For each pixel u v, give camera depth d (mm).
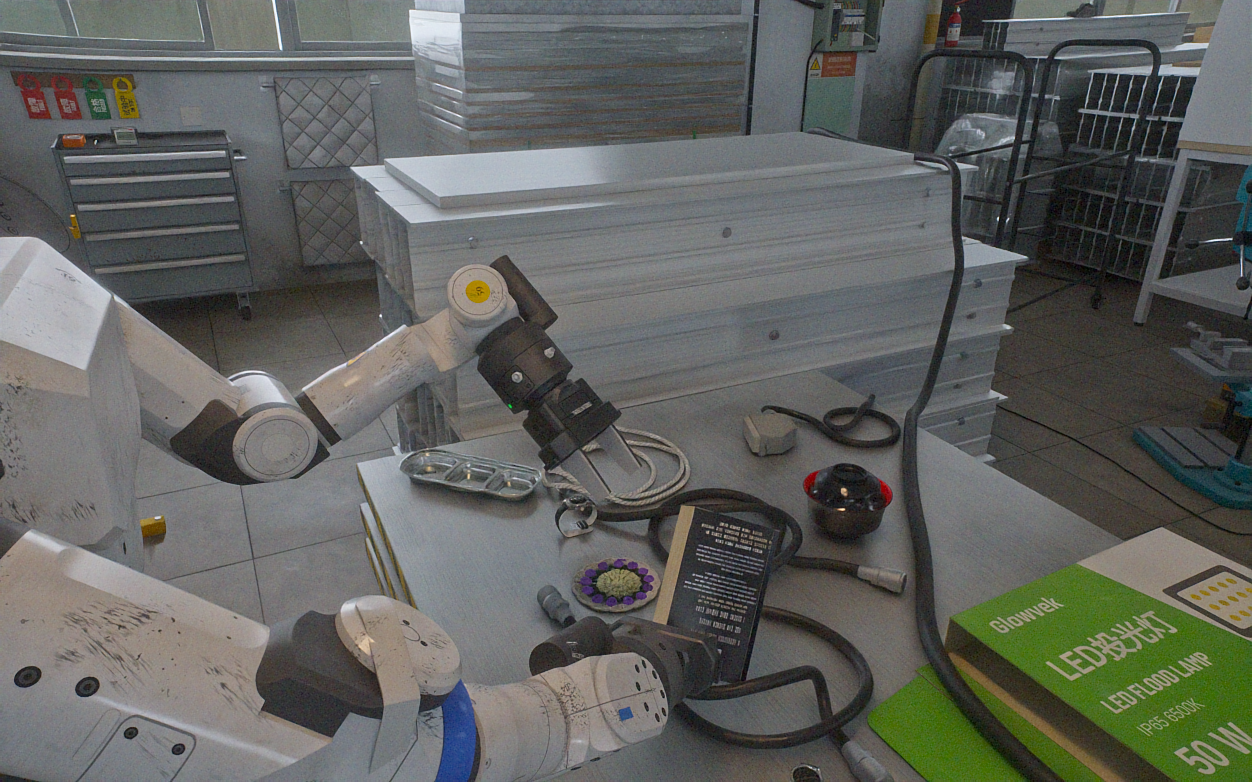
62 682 378
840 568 1233
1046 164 4833
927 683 1038
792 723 982
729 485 1460
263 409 847
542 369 952
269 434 849
